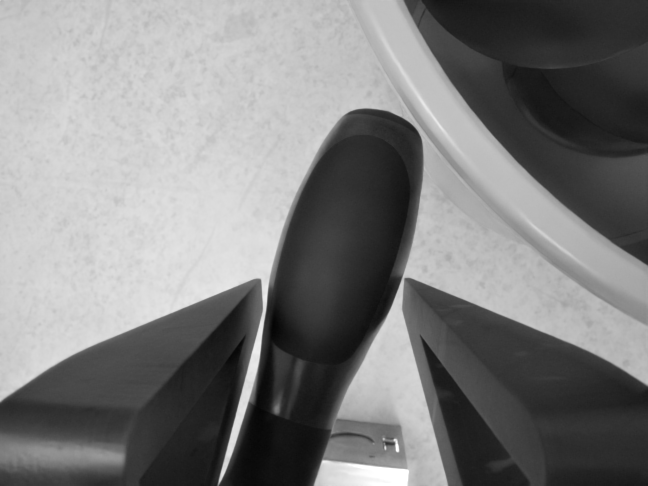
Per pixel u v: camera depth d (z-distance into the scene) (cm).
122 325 37.4
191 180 37.1
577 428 6.9
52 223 38.0
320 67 36.3
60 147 38.0
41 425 7.1
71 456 6.9
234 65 36.9
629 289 11.0
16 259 38.2
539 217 11.2
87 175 37.8
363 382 35.8
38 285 38.1
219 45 37.0
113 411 7.3
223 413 11.4
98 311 37.6
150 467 10.6
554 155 34.4
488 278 35.2
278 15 36.7
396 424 35.6
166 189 37.3
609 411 7.1
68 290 37.8
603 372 8.2
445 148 11.6
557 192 34.4
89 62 37.9
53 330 37.9
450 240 35.4
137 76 37.5
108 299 37.6
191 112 37.2
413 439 35.5
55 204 38.0
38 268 38.1
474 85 34.9
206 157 37.0
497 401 8.3
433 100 11.4
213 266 36.9
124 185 37.5
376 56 12.1
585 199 34.2
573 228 11.2
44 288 38.0
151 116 37.4
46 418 7.2
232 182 36.8
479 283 35.2
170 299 37.1
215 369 10.7
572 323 34.6
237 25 36.9
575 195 34.3
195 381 9.5
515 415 7.6
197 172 37.1
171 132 37.3
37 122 38.2
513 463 10.5
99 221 37.7
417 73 11.5
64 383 8.0
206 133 37.0
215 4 37.1
